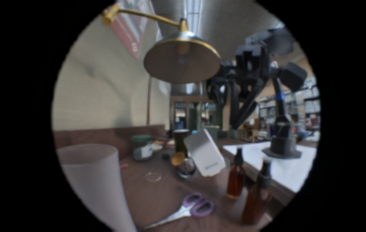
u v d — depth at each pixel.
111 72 0.312
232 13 1.072
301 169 0.155
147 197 0.166
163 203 0.154
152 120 0.829
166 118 1.409
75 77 0.159
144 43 0.558
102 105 0.284
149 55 0.181
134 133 0.467
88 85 0.212
